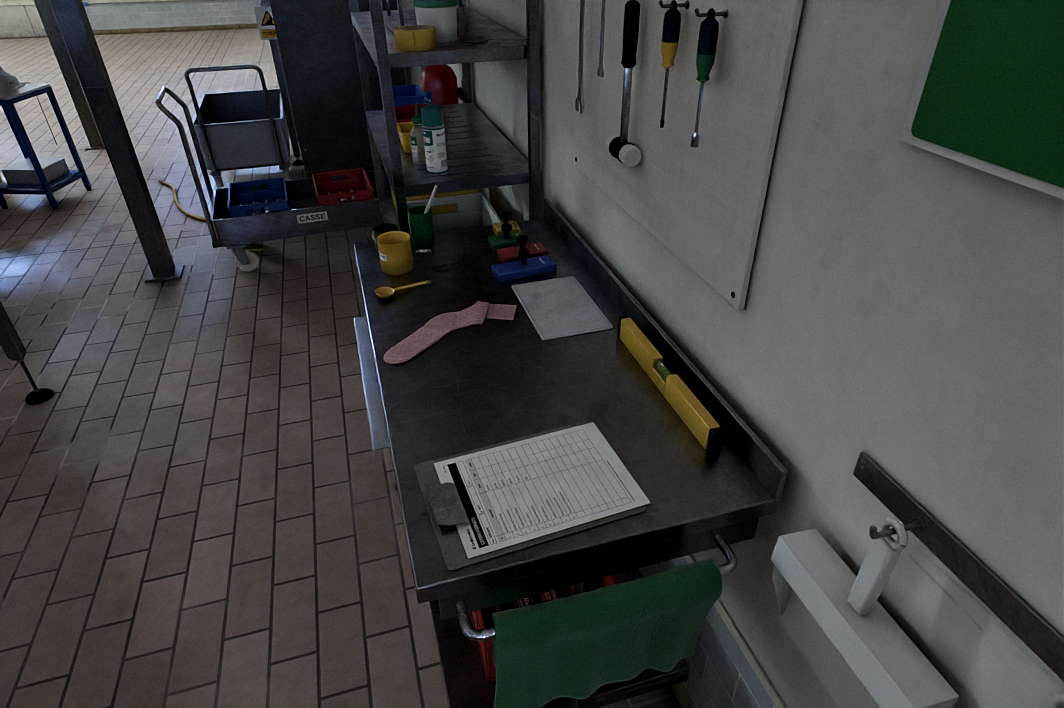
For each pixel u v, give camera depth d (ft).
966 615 2.522
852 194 2.708
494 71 7.955
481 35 6.621
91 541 7.058
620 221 5.038
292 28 14.274
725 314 3.802
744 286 3.506
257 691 5.664
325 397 9.071
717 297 3.856
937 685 2.569
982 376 2.279
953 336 2.362
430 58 5.944
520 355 4.575
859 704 3.051
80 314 11.085
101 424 8.676
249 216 11.644
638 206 4.577
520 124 7.250
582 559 3.248
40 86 14.583
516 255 5.727
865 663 2.704
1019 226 2.069
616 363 4.478
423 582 3.048
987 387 2.268
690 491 3.493
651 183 4.327
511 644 3.028
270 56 30.892
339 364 9.732
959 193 2.246
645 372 4.387
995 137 1.972
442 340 4.750
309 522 7.210
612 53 4.575
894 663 2.636
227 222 11.613
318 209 12.013
